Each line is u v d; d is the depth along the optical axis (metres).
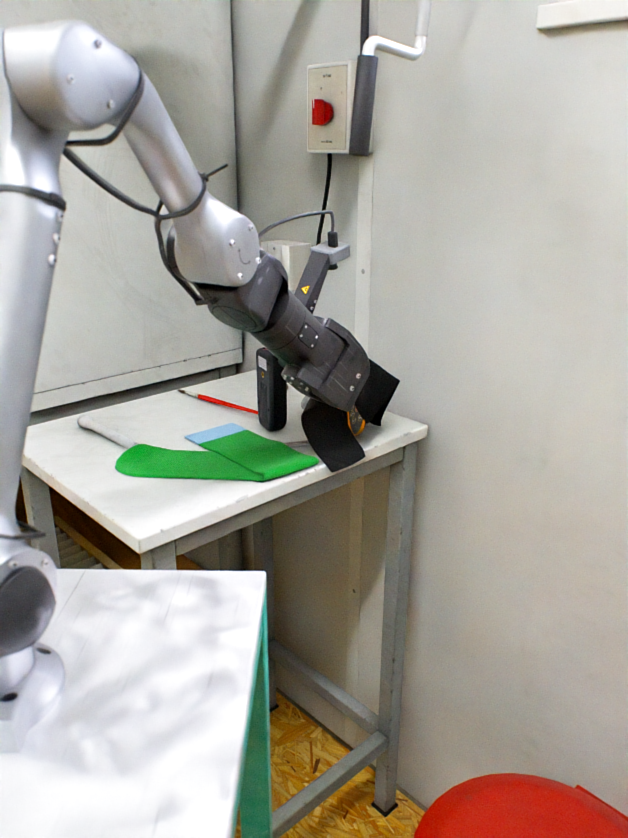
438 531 1.137
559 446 0.938
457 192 0.956
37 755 0.476
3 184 0.463
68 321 1.127
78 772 0.463
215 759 0.473
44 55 0.441
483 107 0.898
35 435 1.009
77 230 1.097
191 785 0.454
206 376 1.360
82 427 1.039
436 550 1.151
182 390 1.185
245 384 1.234
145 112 0.532
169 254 0.667
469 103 0.911
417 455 1.130
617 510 0.899
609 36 0.769
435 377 1.063
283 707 1.575
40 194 0.467
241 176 1.278
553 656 1.030
